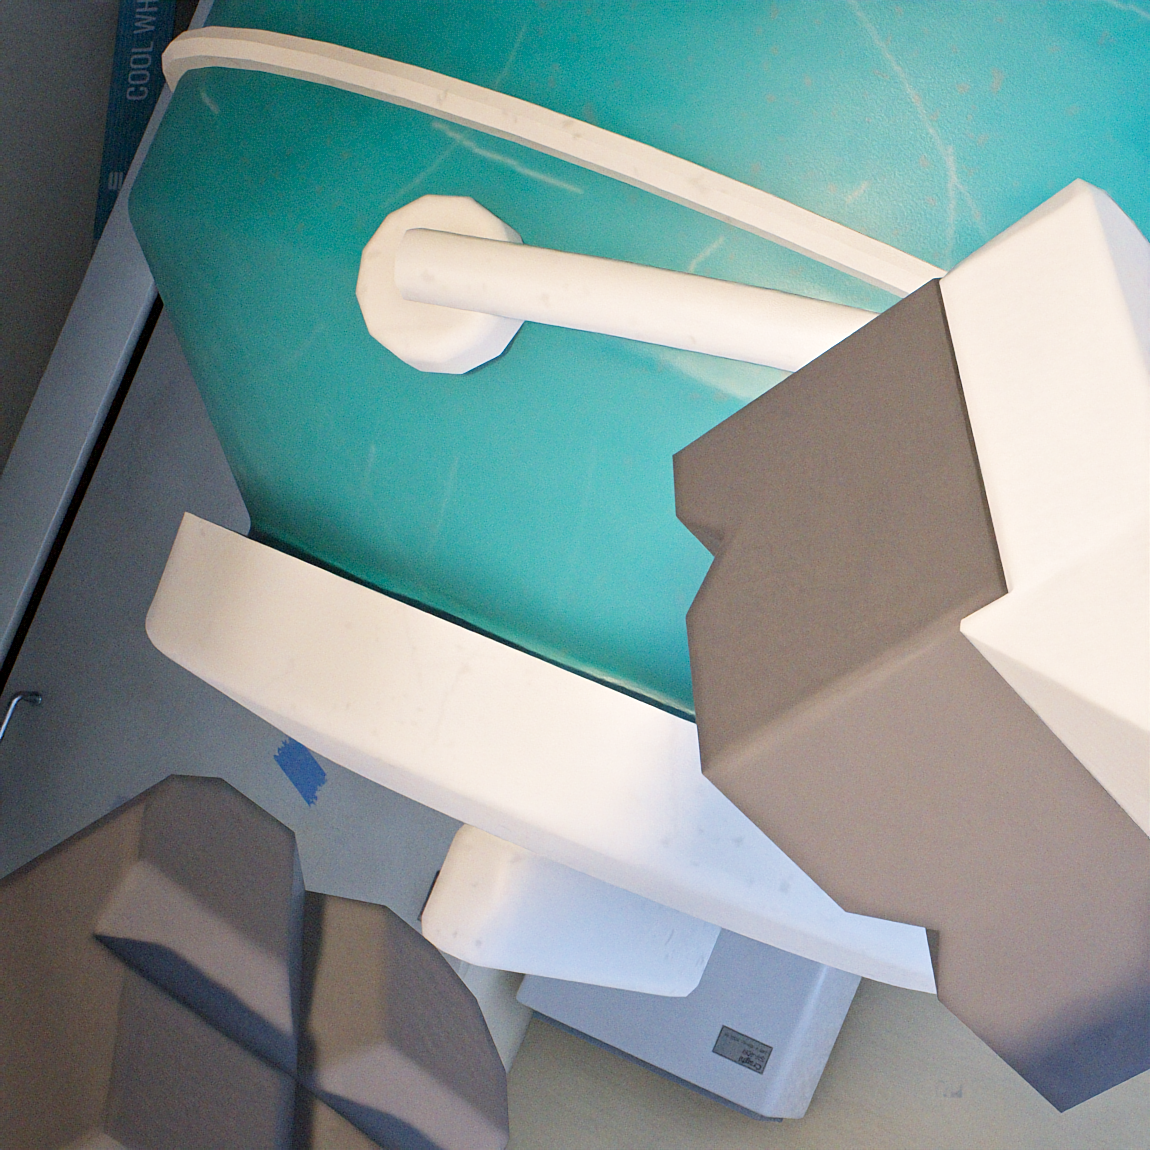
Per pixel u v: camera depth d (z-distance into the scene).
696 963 0.526
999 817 0.074
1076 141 0.386
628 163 0.378
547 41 0.387
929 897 0.076
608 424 0.388
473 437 0.400
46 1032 0.082
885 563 0.072
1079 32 0.385
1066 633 0.066
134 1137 0.079
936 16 0.382
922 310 0.079
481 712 0.409
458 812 0.429
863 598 0.072
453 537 0.414
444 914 0.453
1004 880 0.076
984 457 0.072
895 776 0.073
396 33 0.398
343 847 3.369
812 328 0.357
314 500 0.432
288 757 3.405
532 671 0.409
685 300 0.359
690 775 0.409
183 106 0.436
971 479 0.072
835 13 0.381
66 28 4.247
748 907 0.415
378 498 0.419
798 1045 3.255
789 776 0.072
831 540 0.074
